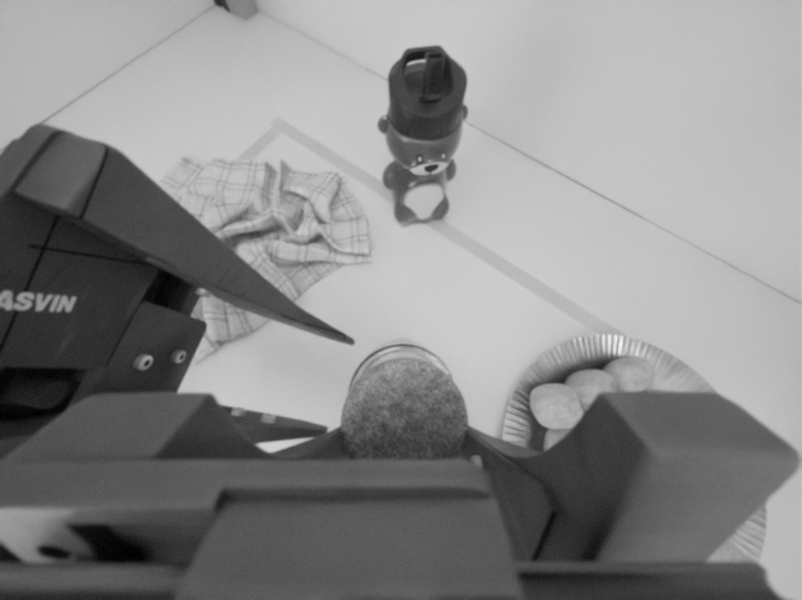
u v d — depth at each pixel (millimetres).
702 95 290
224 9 551
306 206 384
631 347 354
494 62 380
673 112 313
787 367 361
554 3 301
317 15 485
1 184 66
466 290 386
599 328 373
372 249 402
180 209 93
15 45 404
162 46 521
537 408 309
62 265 81
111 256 94
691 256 407
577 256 404
